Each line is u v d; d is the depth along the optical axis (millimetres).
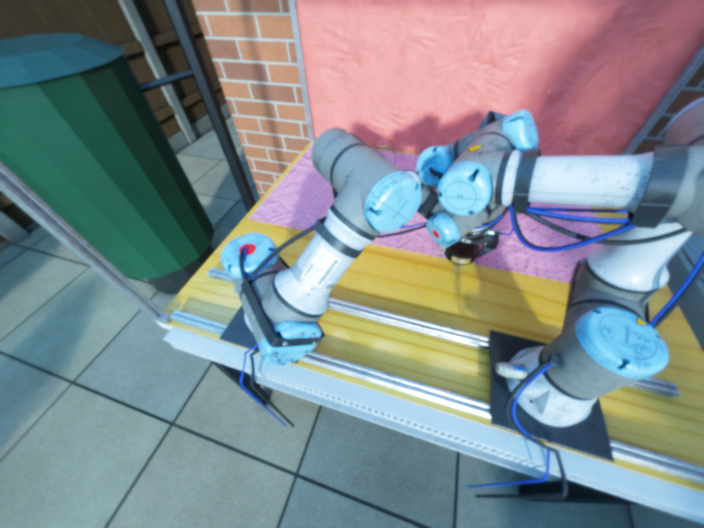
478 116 950
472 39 810
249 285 406
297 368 554
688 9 654
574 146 929
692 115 276
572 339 368
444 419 487
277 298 368
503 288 665
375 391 522
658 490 416
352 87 1006
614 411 486
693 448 447
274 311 371
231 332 577
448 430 476
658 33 695
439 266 716
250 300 397
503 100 897
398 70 922
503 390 489
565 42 759
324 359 544
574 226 802
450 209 343
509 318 612
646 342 330
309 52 957
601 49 745
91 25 2151
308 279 362
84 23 2108
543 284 670
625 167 247
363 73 958
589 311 364
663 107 778
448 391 515
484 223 535
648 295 375
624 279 372
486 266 712
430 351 567
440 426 480
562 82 822
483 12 761
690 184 219
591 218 278
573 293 434
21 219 2004
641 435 461
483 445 462
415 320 592
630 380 330
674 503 406
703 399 494
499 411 467
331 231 343
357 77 975
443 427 479
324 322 617
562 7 713
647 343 329
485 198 309
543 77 828
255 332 388
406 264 723
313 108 1101
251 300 396
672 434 461
